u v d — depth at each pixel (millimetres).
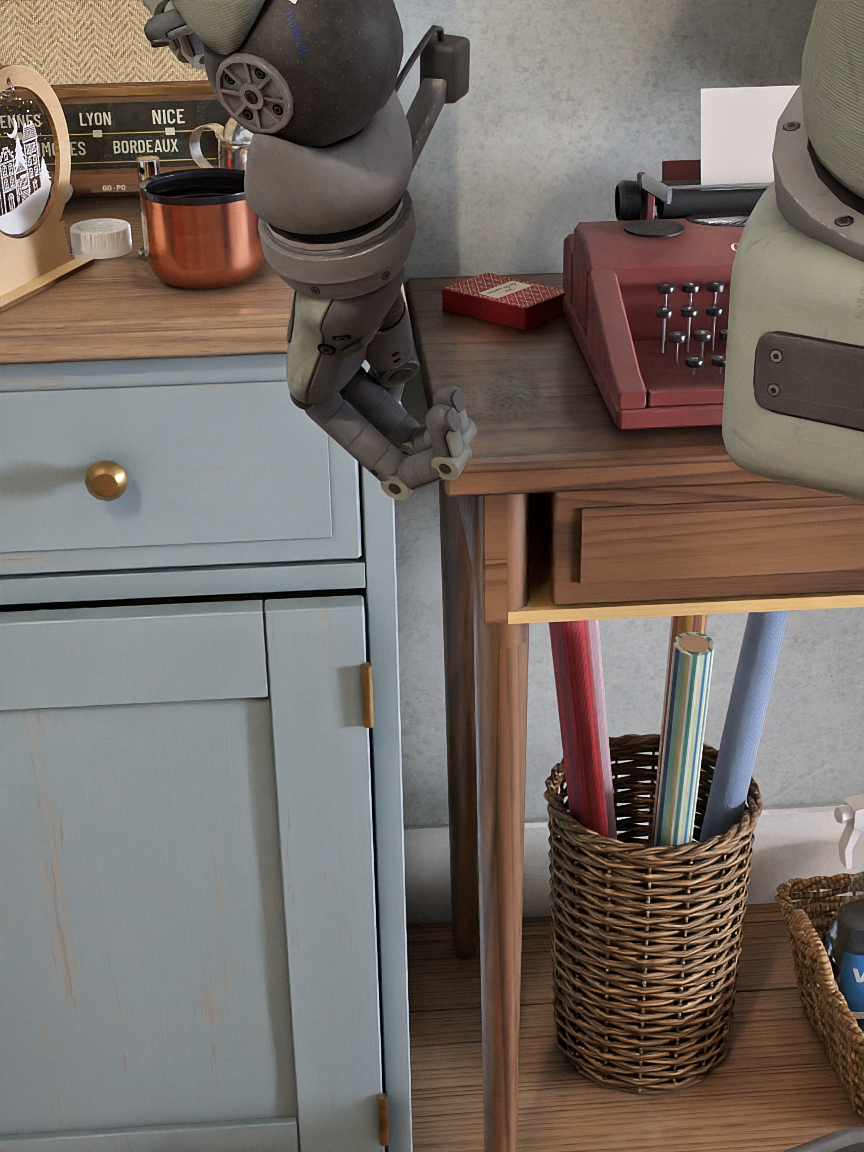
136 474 1178
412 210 729
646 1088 1686
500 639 1294
